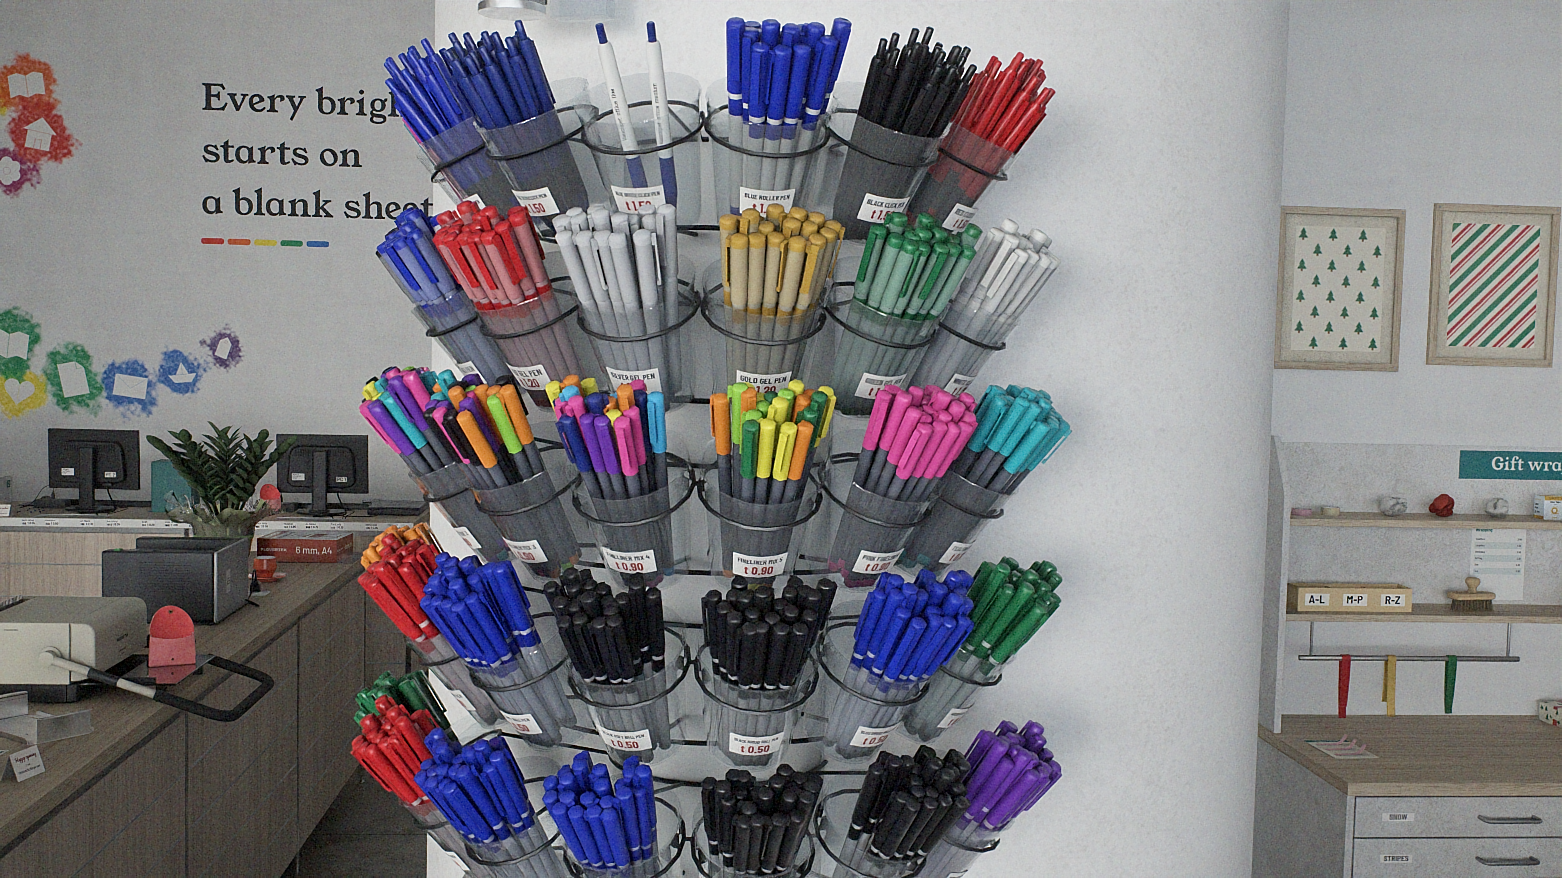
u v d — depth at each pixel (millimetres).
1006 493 1157
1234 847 1496
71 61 10483
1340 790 3475
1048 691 1310
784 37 995
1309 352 4016
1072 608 1314
